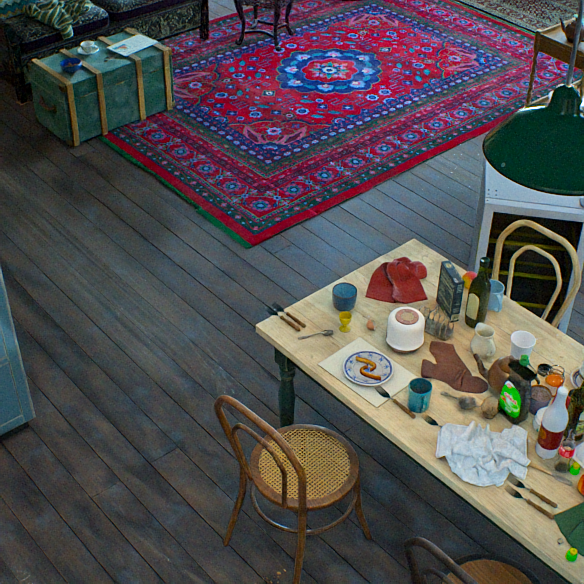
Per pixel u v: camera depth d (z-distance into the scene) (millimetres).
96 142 6037
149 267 5001
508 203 3985
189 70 6860
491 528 3687
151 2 6798
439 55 7137
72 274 4945
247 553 3586
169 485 3845
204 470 3914
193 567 3528
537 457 2992
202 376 4358
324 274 4974
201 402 4227
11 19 6458
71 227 5283
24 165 5812
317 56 7075
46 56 6412
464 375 3286
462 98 6574
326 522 3711
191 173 5730
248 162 5836
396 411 3153
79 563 3524
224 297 4812
